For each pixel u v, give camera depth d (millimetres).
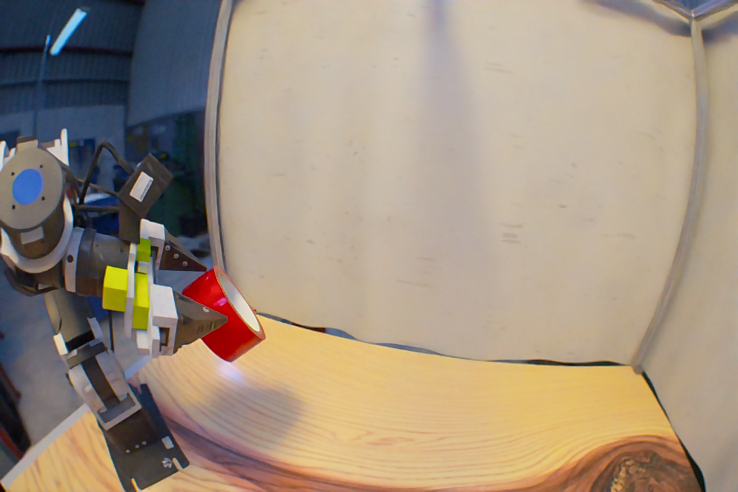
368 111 481
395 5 412
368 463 324
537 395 459
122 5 2603
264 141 541
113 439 184
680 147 375
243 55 489
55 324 165
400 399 457
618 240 457
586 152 435
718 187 314
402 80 457
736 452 119
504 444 358
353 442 359
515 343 554
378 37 437
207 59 3291
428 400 458
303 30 459
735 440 137
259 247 613
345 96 494
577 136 427
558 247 488
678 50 312
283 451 320
